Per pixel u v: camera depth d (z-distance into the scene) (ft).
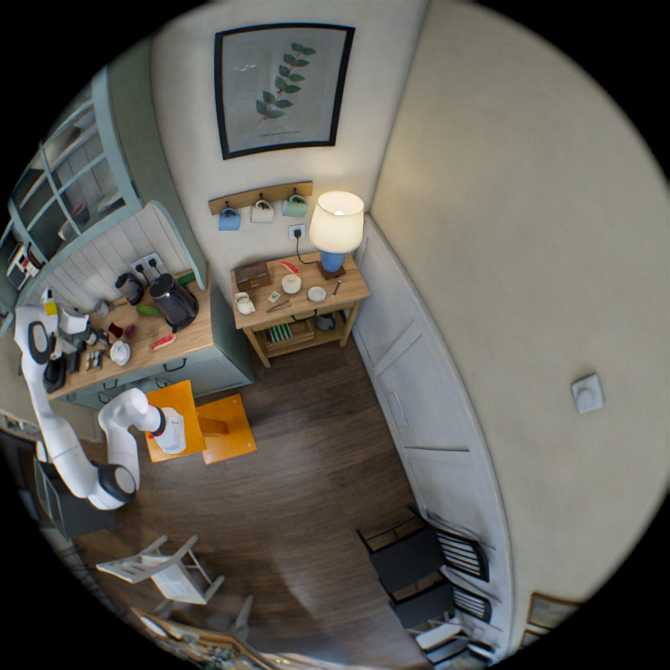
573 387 1.101
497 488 2.016
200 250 3.013
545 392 1.430
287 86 1.325
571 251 0.953
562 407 1.242
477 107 1.017
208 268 3.244
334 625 2.496
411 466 4.658
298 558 3.674
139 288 2.676
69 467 0.472
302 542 3.911
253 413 5.145
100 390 2.555
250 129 1.708
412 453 4.399
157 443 2.440
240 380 4.714
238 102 1.314
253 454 4.727
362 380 5.878
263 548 3.667
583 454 0.949
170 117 1.070
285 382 5.588
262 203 2.655
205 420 3.768
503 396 1.959
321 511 4.354
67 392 1.847
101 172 0.979
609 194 0.438
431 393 3.342
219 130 1.527
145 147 0.979
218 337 3.250
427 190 2.200
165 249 2.606
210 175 2.066
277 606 2.721
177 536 3.222
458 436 2.823
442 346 2.745
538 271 1.305
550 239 1.098
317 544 3.933
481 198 1.579
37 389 0.495
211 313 2.990
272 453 4.815
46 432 0.399
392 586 2.511
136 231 2.045
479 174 1.465
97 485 0.661
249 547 3.607
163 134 1.213
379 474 4.911
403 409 4.475
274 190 2.646
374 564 2.781
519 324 1.634
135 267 2.498
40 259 0.585
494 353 2.007
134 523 2.898
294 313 3.586
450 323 2.596
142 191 1.145
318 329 5.516
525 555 1.263
